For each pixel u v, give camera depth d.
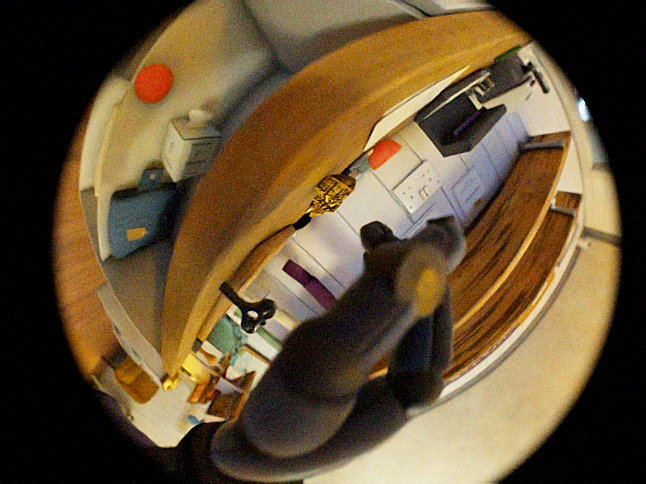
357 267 0.489
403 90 0.062
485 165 0.373
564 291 0.443
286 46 0.169
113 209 0.129
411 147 0.384
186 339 0.123
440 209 0.430
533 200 0.223
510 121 0.288
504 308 0.367
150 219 0.279
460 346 0.428
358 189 0.425
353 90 0.052
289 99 0.054
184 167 0.254
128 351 0.446
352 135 0.090
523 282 0.343
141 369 0.621
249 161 0.063
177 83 0.113
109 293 0.349
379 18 0.051
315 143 0.062
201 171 0.325
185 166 0.255
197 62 0.106
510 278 0.411
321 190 0.149
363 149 0.184
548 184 0.177
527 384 0.345
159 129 0.164
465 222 0.437
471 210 0.424
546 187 0.183
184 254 0.078
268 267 0.498
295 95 0.053
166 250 0.424
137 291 0.239
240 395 0.838
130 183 0.170
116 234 0.160
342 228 0.457
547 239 0.296
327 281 0.505
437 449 0.453
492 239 0.318
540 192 0.203
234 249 0.087
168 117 0.163
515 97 0.115
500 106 0.129
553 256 0.246
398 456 0.575
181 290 0.087
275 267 0.497
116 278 0.179
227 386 0.865
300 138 0.060
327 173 0.147
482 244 0.343
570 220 0.190
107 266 0.157
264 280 0.512
